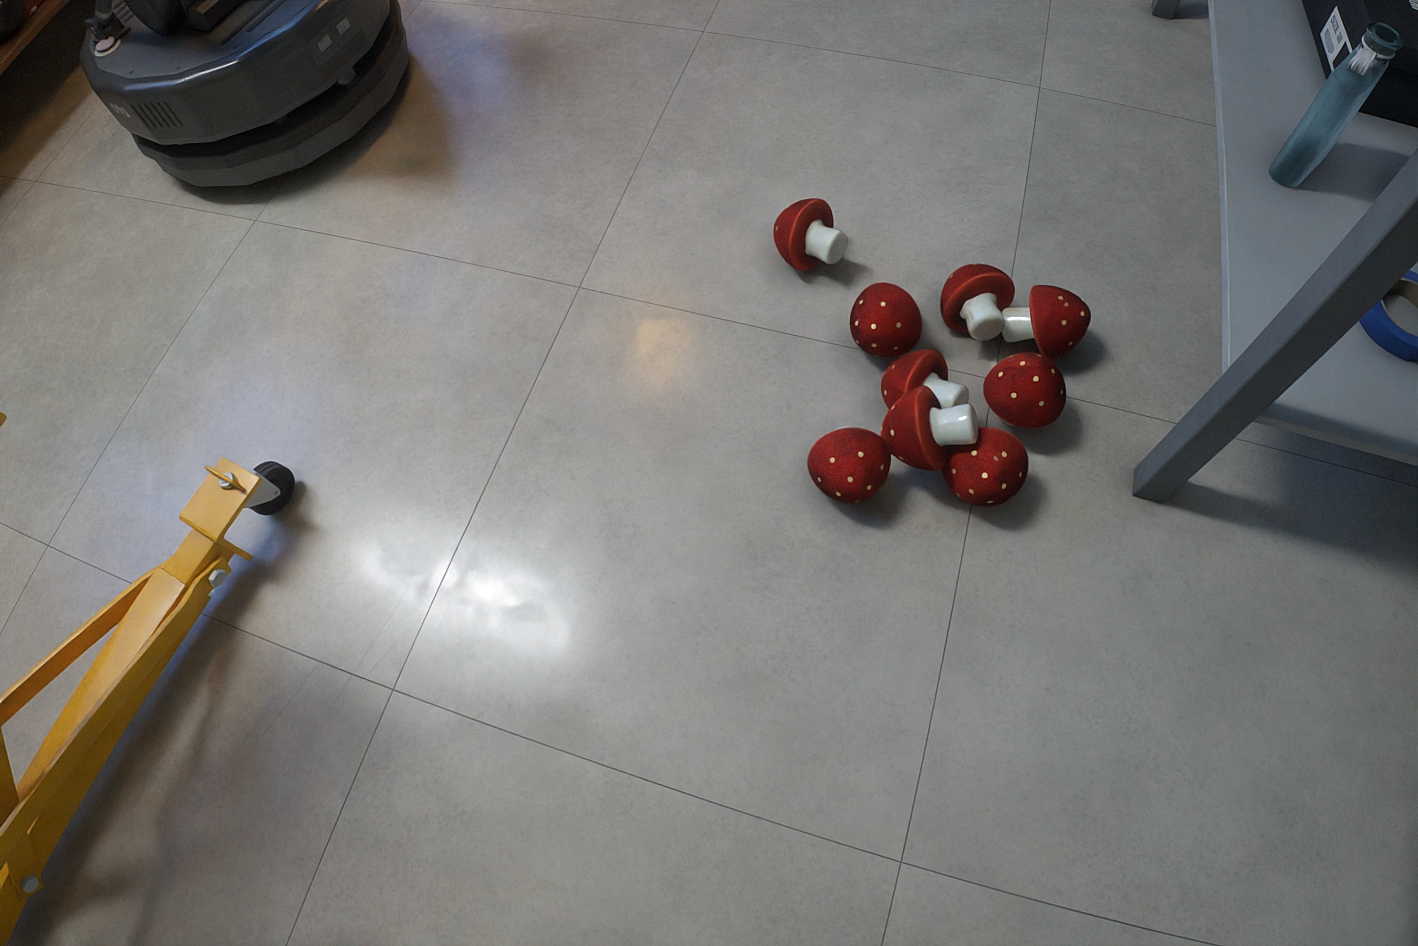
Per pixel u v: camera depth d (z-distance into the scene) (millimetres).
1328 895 725
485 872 799
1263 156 912
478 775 843
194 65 1051
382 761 855
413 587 944
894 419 887
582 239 1171
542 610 922
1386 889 719
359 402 1068
